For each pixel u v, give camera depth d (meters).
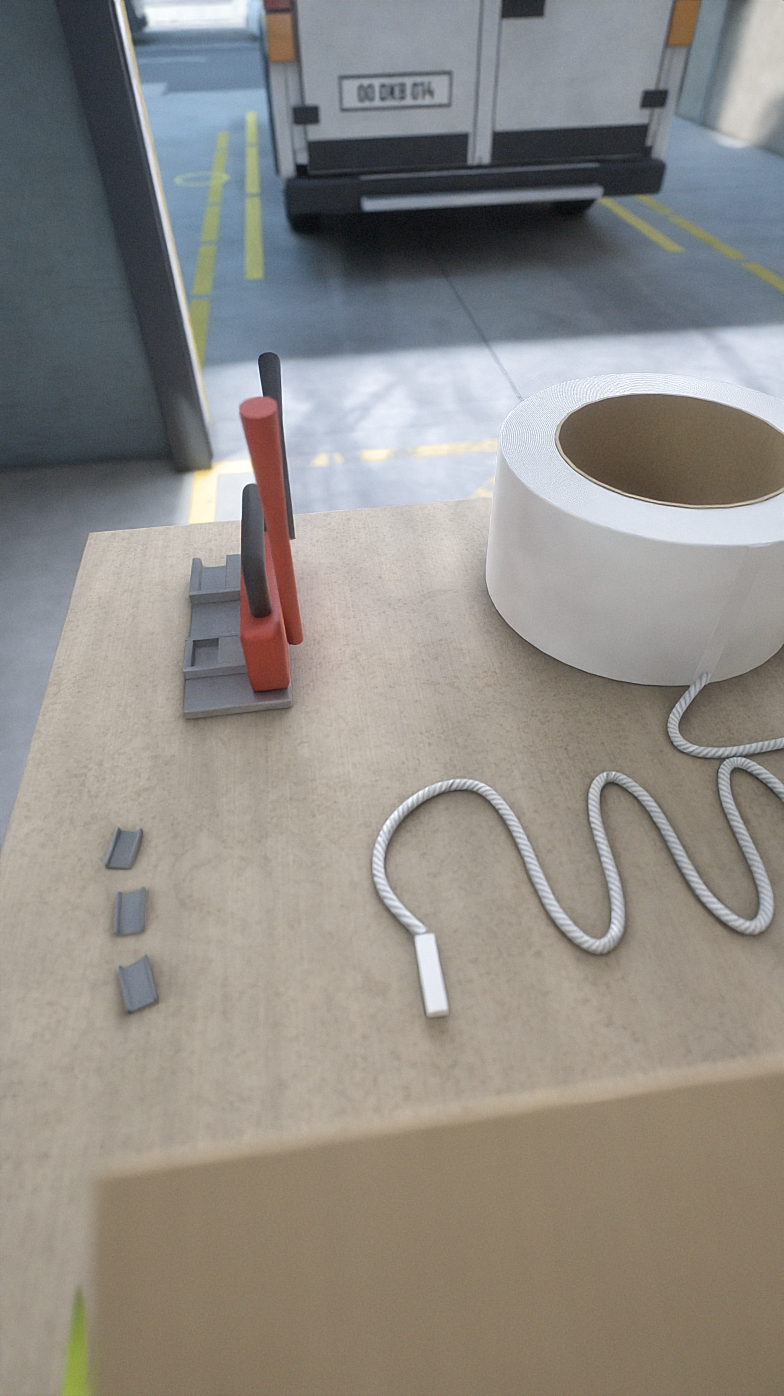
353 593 0.695
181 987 0.434
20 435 2.405
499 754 0.554
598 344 3.152
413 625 0.661
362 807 0.522
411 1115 0.384
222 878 0.485
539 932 0.454
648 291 3.613
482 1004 0.424
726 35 6.263
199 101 8.499
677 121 6.945
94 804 0.529
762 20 5.797
